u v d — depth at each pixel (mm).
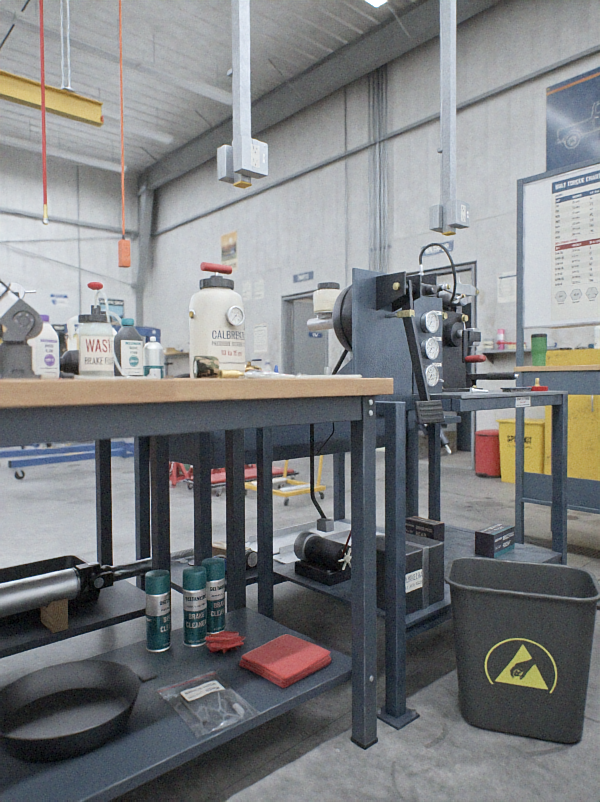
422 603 1613
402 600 1507
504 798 1226
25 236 9137
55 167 9421
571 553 2939
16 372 1121
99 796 1002
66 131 8520
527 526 3481
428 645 1933
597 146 4712
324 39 6270
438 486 2555
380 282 1675
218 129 8365
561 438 2116
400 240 6264
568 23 4868
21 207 9086
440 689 1658
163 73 6135
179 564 2243
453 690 1652
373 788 1258
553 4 4959
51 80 7080
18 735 1156
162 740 1144
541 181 2948
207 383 1044
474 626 1441
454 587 1466
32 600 1609
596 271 2761
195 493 1907
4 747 1089
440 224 2551
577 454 4447
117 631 2059
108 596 1914
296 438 2171
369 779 1287
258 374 1347
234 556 1791
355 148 6720
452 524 3543
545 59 5023
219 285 1539
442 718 1516
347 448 2354
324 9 5763
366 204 6625
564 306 2879
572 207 2838
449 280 7377
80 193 9697
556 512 2137
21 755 1074
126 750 1114
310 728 1477
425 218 6014
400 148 6237
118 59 5852
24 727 1182
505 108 5314
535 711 1412
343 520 2927
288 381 1171
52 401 865
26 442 875
